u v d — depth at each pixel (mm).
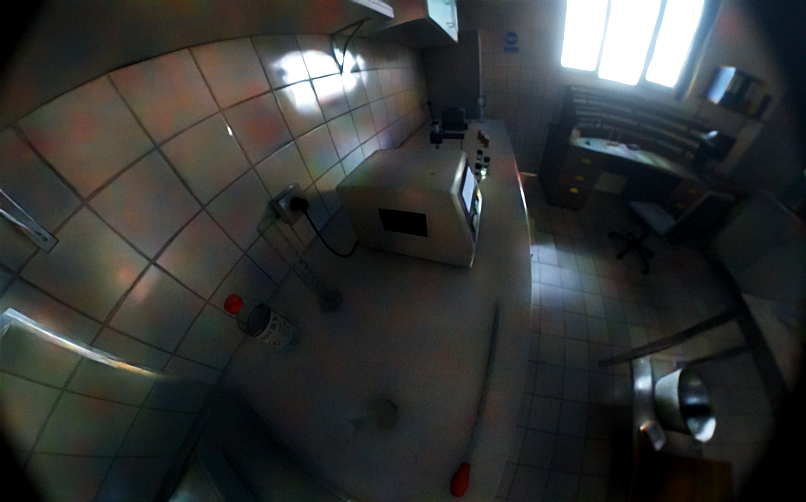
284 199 422
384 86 750
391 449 208
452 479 160
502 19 963
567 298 1023
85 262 92
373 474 182
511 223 471
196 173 247
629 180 1281
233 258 359
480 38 1199
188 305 263
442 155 382
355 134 668
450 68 1055
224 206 319
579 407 579
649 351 373
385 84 753
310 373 319
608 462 321
